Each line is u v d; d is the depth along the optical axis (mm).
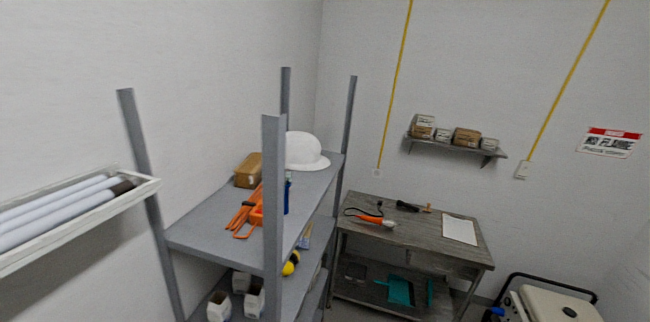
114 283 653
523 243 1974
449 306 2031
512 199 1865
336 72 1850
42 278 506
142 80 613
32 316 504
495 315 2231
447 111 1751
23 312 489
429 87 1722
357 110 1918
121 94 559
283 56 1299
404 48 1671
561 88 1532
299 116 1703
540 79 1541
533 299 1706
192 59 744
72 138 503
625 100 1478
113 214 482
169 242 733
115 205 482
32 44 426
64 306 554
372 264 2353
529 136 1676
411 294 2094
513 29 1483
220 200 924
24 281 480
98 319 633
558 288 2044
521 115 1641
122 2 539
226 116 955
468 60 1601
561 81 1519
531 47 1493
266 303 717
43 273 506
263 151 517
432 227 1832
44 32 437
